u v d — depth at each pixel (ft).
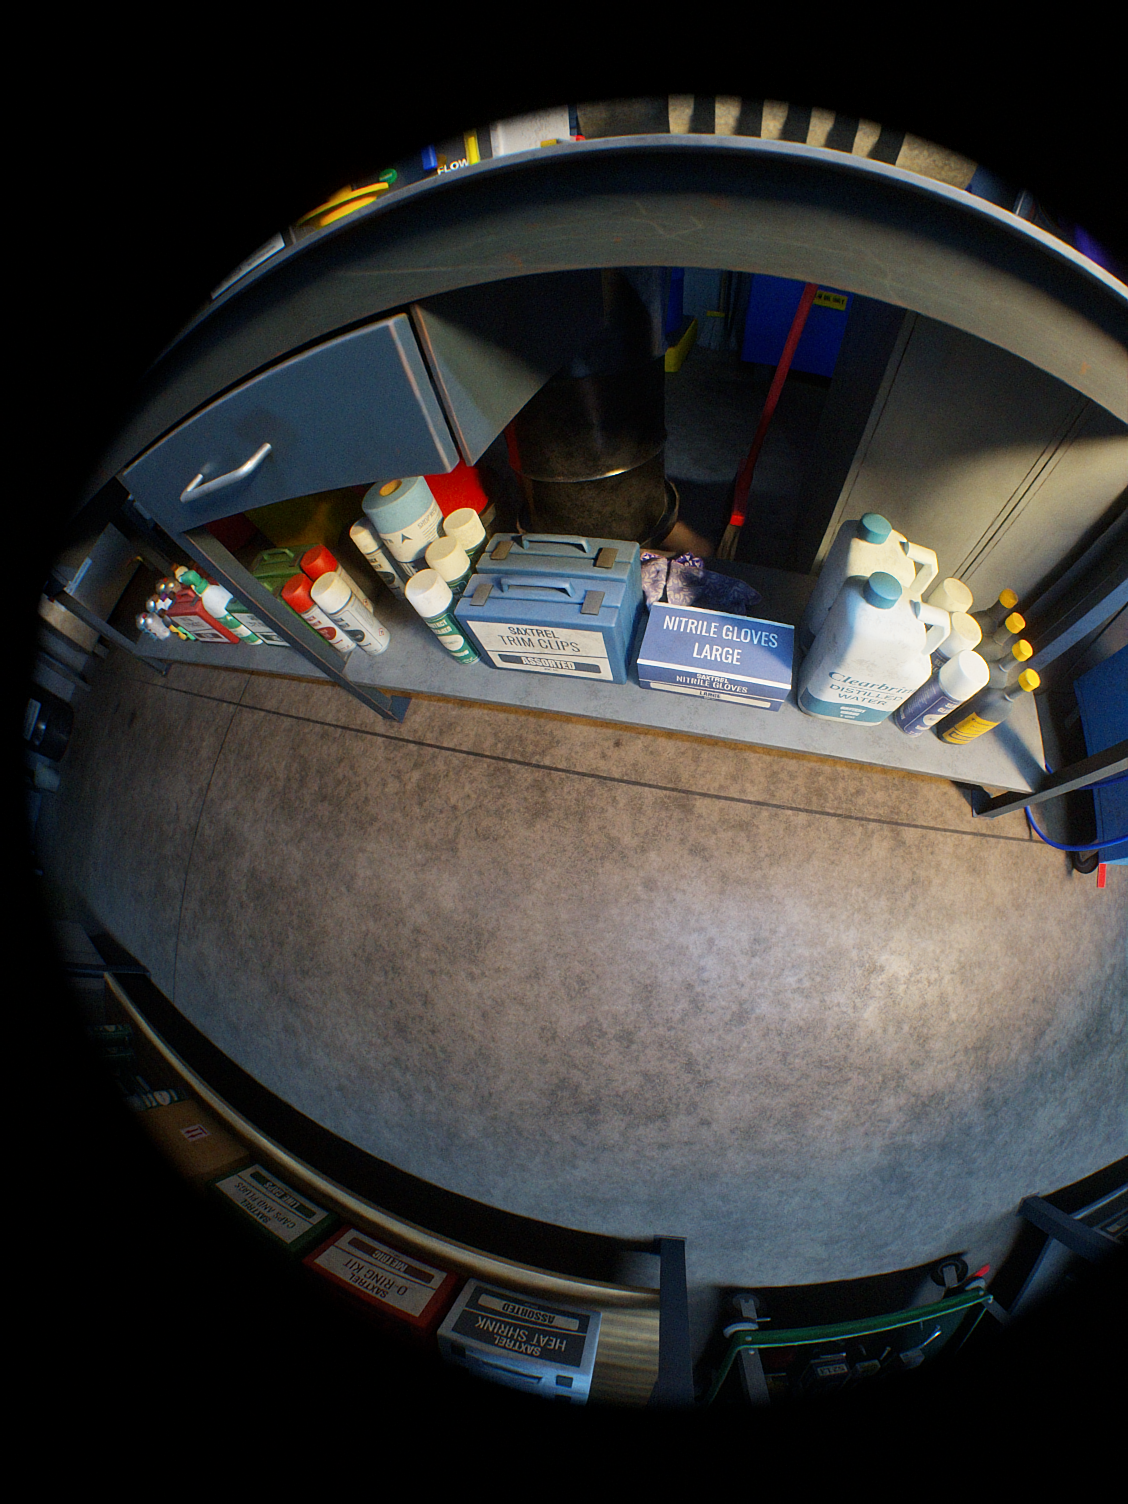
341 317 0.384
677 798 2.839
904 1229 1.705
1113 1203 1.102
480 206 0.254
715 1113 2.138
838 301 3.507
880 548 1.690
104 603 2.879
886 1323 0.951
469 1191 1.789
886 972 2.470
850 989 2.434
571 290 0.868
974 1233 1.590
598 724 2.998
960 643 1.815
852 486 2.055
